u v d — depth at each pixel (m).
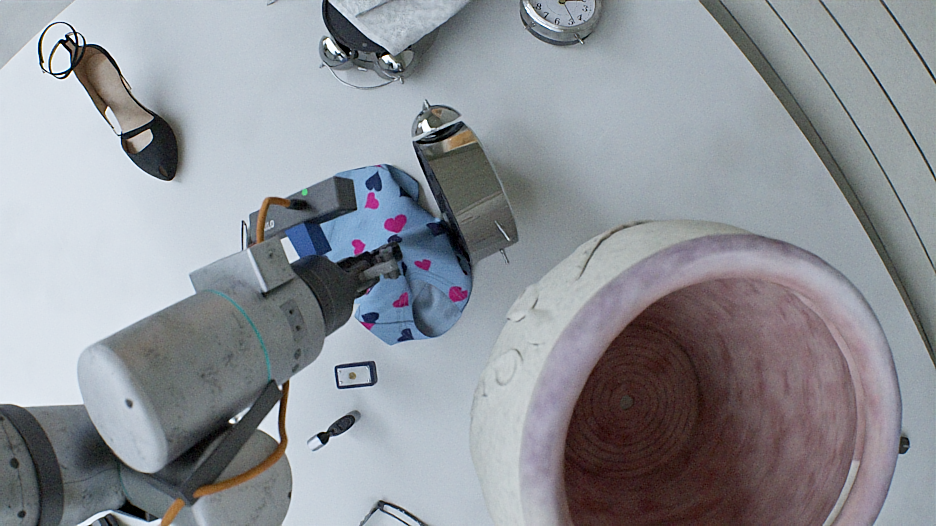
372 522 0.703
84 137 0.765
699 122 0.766
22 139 0.767
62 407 0.396
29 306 0.734
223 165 0.758
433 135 0.638
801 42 0.869
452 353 0.729
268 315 0.436
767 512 0.542
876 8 0.663
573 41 0.761
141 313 0.734
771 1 0.874
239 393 0.401
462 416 0.720
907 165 0.782
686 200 0.753
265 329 0.428
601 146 0.761
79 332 0.730
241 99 0.770
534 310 0.469
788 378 0.583
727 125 0.766
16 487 0.310
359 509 0.705
